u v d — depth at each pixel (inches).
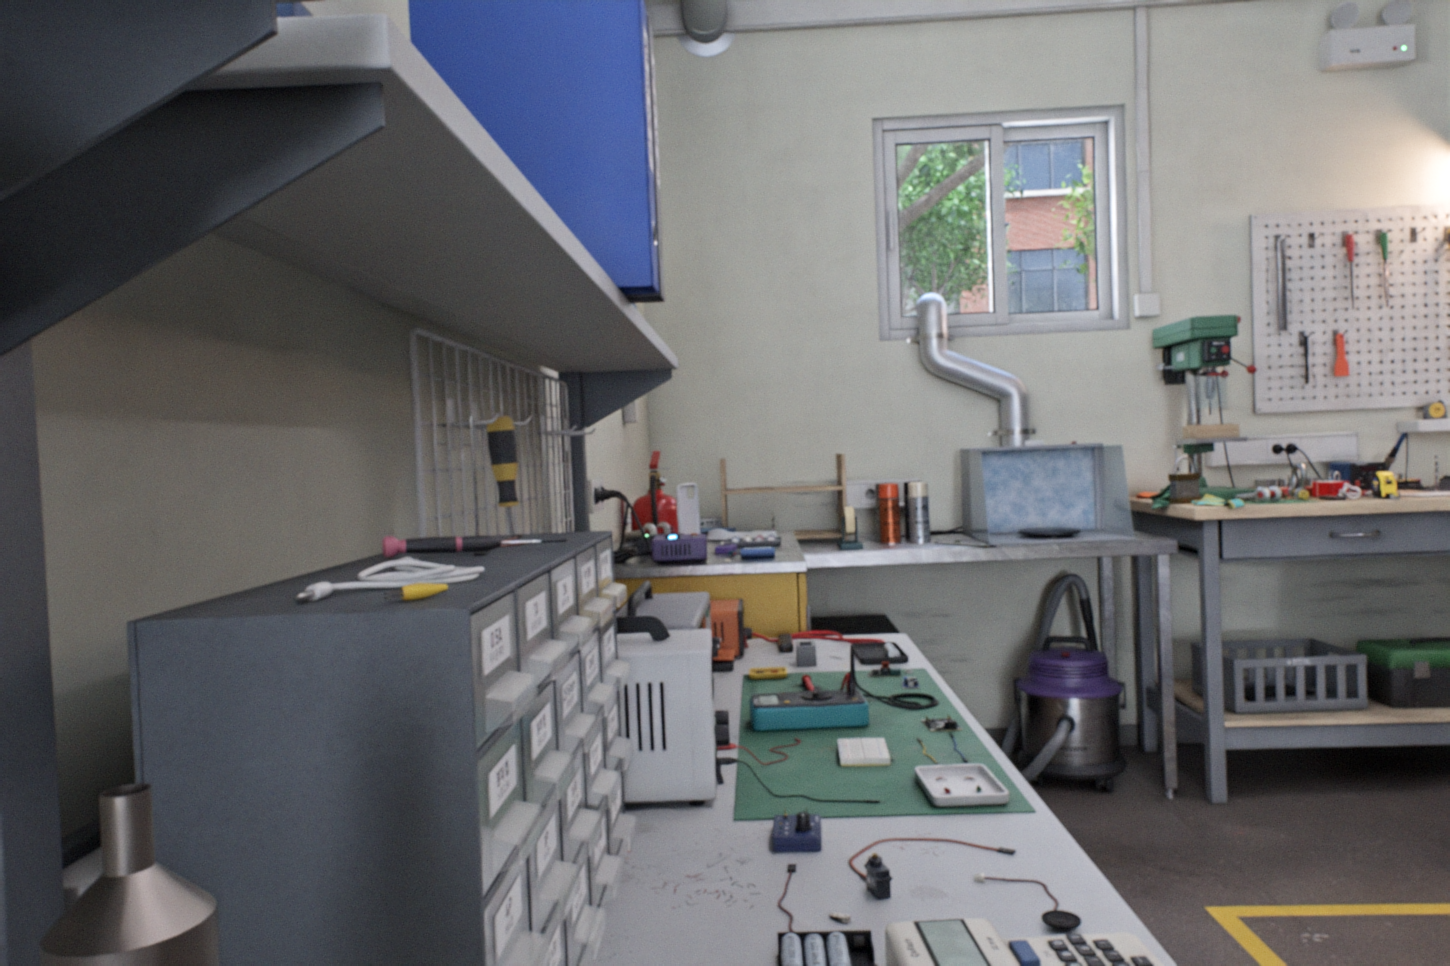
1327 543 125.32
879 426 151.75
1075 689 132.42
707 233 151.57
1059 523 139.12
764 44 150.44
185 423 28.95
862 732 51.95
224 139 17.84
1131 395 150.52
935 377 151.27
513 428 49.96
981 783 43.12
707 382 152.29
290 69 17.15
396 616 19.70
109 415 25.63
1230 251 149.44
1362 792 129.16
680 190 151.48
